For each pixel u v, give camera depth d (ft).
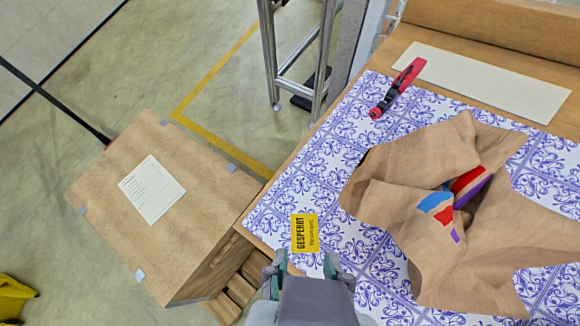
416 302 0.748
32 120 7.432
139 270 2.567
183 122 5.988
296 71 5.711
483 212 0.661
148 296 4.709
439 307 0.783
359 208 0.856
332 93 2.382
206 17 7.154
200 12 7.299
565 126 0.890
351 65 2.014
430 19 1.126
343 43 1.882
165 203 2.776
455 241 0.578
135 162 3.091
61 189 6.188
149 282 2.506
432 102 1.025
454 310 0.774
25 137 7.234
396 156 0.856
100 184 3.103
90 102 7.079
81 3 7.499
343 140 1.061
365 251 0.894
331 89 2.348
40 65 7.601
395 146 0.858
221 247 2.670
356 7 1.615
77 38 7.917
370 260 0.881
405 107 1.046
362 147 1.030
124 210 2.882
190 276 2.445
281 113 5.414
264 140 5.282
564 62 0.958
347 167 1.016
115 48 7.686
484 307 0.745
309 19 6.172
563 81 0.943
